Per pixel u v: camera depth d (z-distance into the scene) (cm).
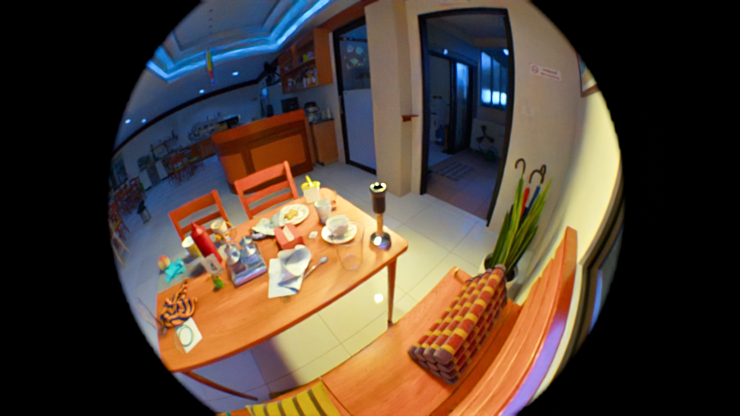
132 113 175.0
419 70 173.3
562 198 92.9
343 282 64.3
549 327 22.2
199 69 250.8
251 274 64.2
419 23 143.5
